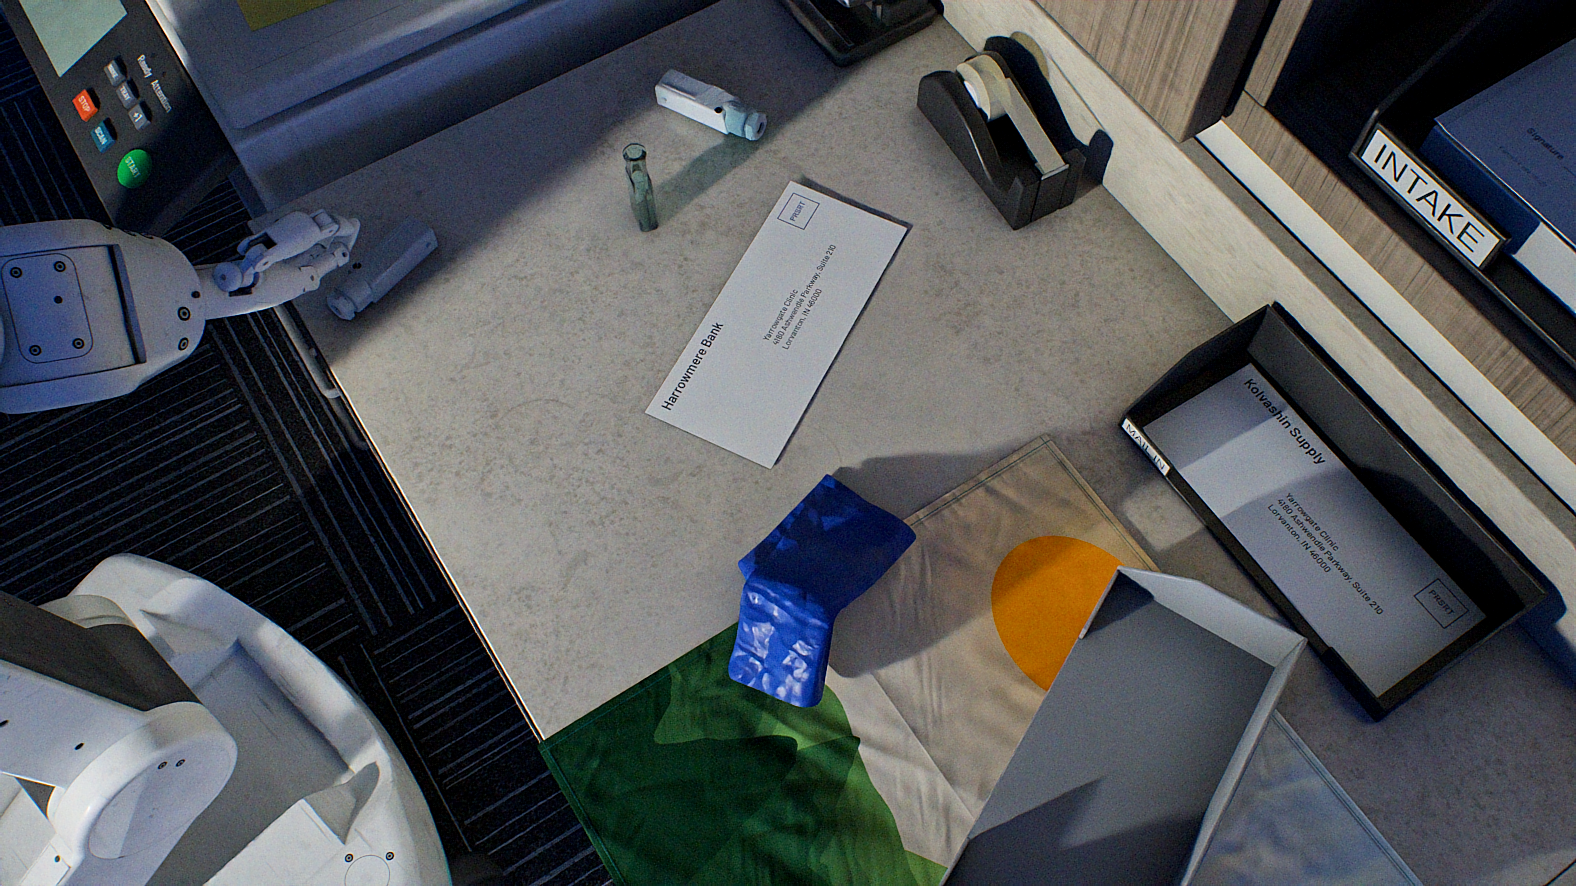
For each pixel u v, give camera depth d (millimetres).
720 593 932
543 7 1159
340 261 933
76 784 1141
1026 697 899
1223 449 984
